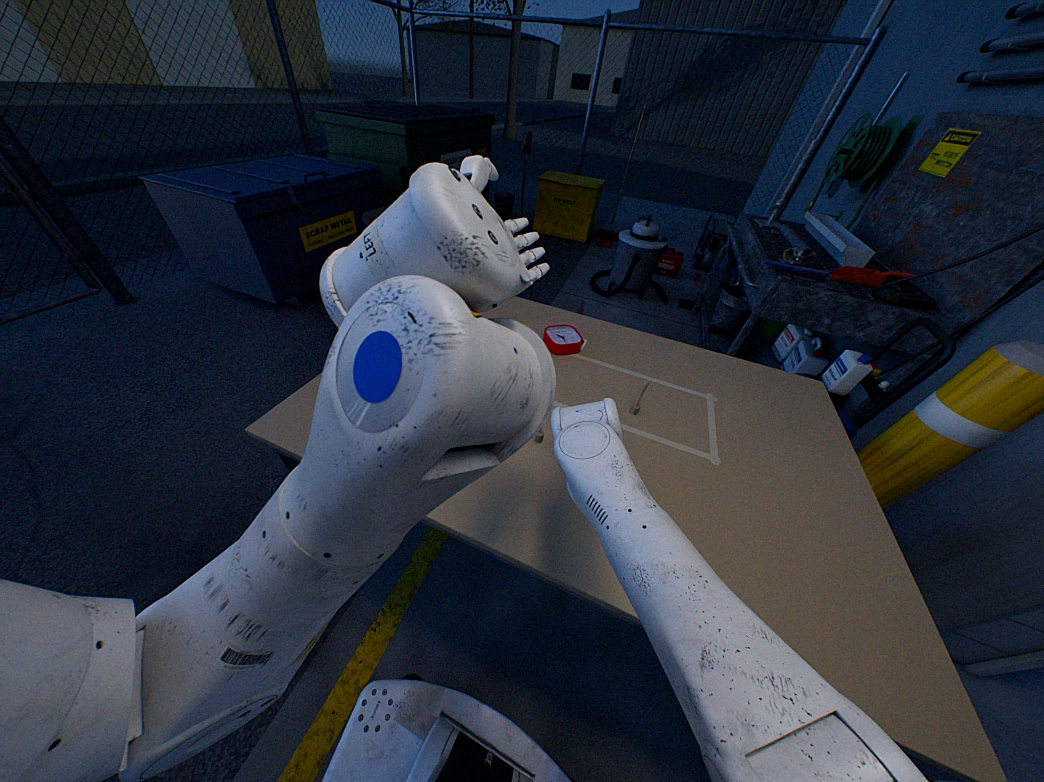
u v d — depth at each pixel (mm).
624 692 1015
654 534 318
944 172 1618
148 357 1909
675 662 245
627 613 552
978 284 1291
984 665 1088
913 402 1427
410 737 655
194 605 206
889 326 1376
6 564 1123
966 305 1310
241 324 2211
